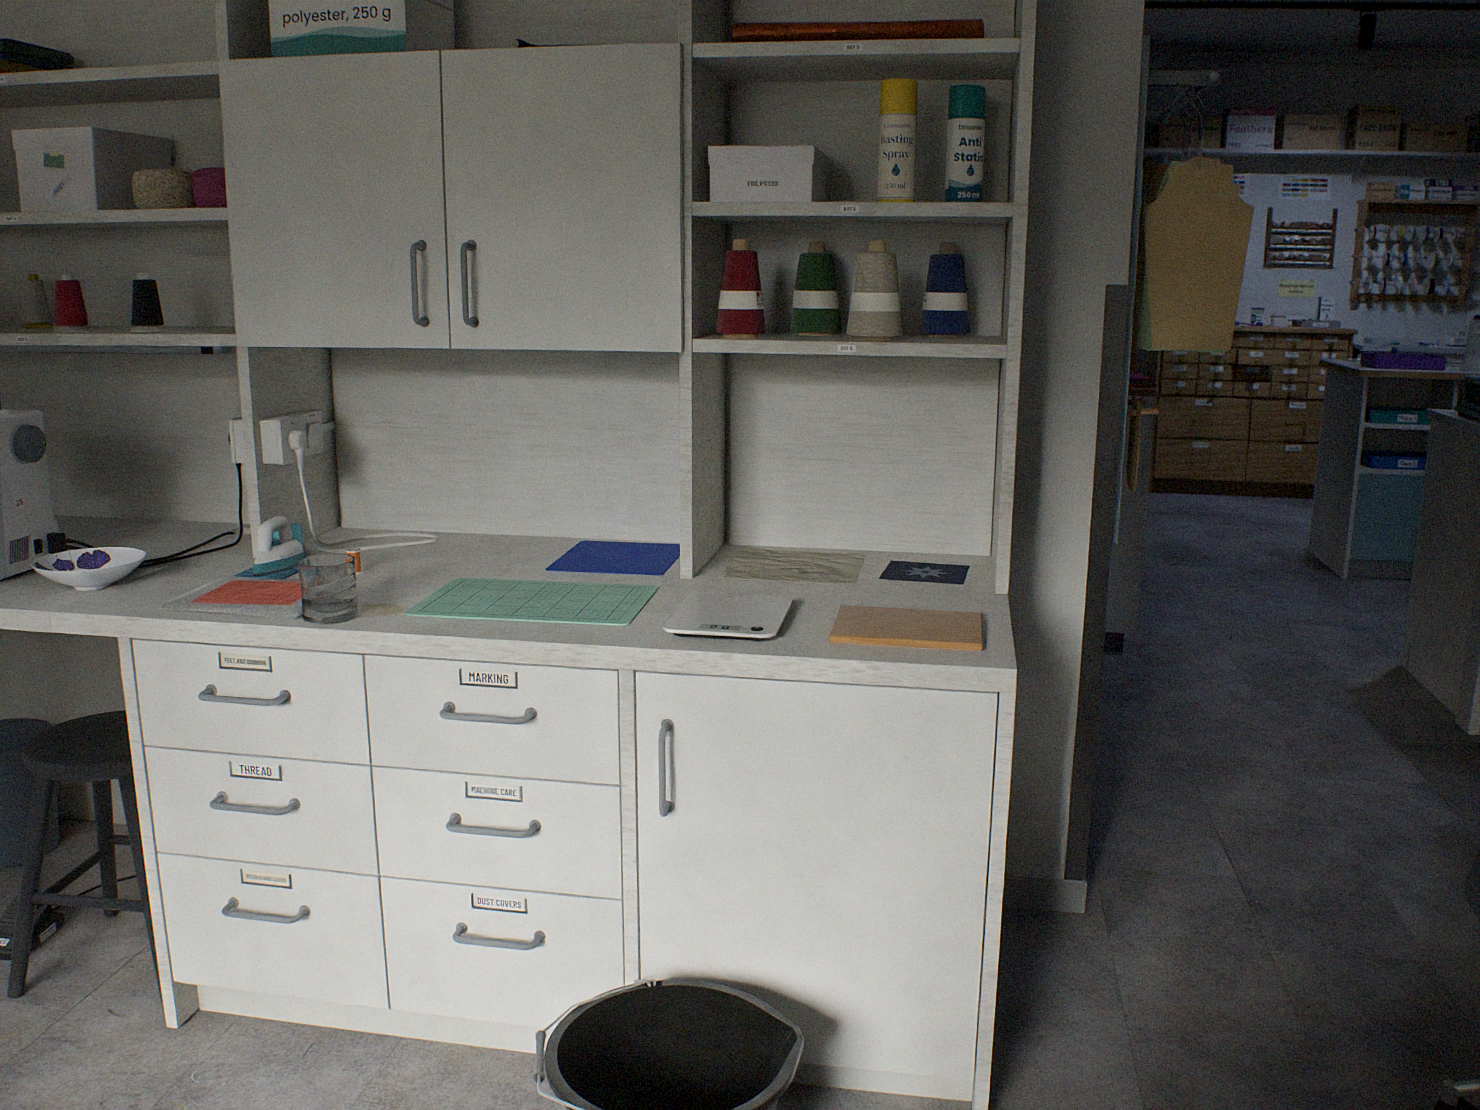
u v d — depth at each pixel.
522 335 2.126
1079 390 2.312
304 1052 2.053
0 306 2.624
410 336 2.160
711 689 1.799
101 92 2.327
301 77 2.091
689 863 1.866
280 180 2.137
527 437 2.490
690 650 1.786
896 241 2.288
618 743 1.843
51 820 2.734
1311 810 3.017
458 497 2.543
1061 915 2.525
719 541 2.430
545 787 1.879
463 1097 1.948
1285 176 7.221
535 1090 1.969
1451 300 7.201
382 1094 1.951
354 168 2.111
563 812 1.883
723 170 2.053
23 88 2.249
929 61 2.013
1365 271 7.263
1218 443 7.224
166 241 2.527
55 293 2.351
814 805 1.812
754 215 2.039
